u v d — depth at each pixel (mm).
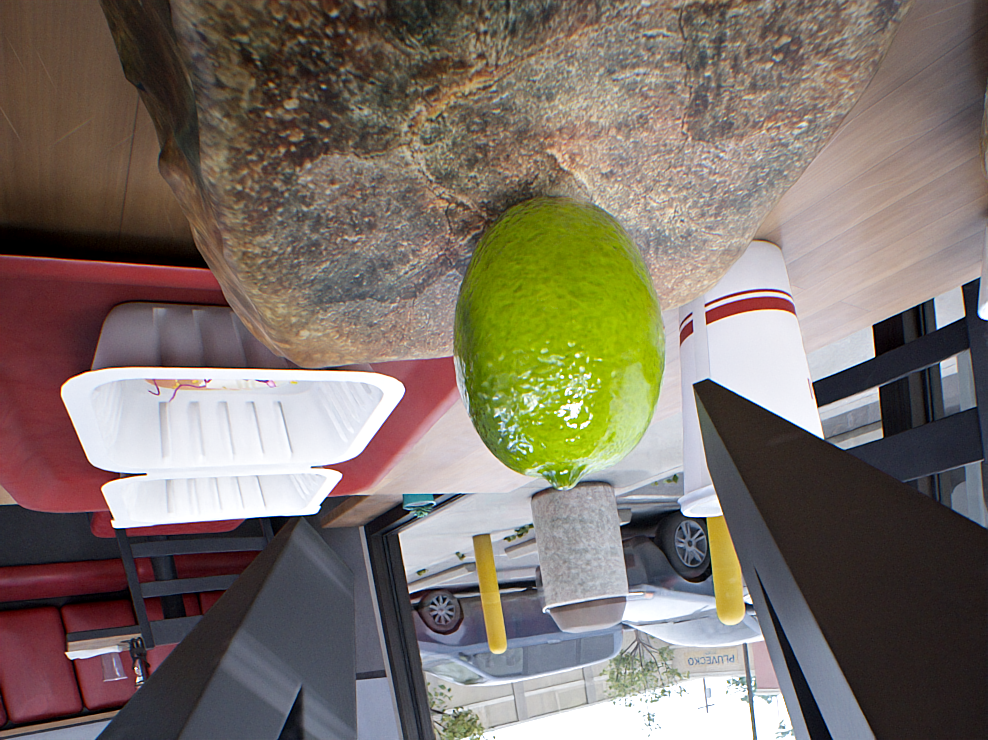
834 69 141
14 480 476
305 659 71
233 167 122
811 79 142
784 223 344
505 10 108
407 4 103
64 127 213
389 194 138
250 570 69
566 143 140
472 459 716
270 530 1856
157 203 257
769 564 50
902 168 308
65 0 172
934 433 815
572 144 141
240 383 417
